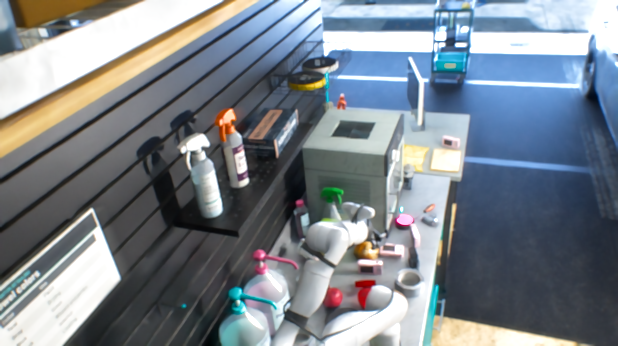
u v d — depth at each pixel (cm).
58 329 96.2
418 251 204.0
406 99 547.9
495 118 488.9
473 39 703.4
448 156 267.6
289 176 211.6
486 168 413.3
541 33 697.6
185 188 135.1
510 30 722.4
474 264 318.3
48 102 88.5
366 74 624.8
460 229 349.3
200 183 123.2
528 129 463.5
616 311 276.2
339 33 792.0
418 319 173.8
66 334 98.4
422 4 899.4
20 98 55.7
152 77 116.4
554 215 352.6
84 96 95.4
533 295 291.7
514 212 359.8
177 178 130.9
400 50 692.7
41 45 57.6
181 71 127.3
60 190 93.8
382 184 196.3
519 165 412.4
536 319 276.7
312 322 177.2
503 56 633.2
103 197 105.1
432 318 266.2
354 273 196.5
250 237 179.8
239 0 150.1
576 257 315.0
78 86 94.4
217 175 147.9
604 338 262.0
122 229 112.0
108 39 67.7
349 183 201.5
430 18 816.1
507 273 308.8
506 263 316.3
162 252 128.0
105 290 107.9
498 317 280.4
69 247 96.7
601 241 325.3
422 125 302.8
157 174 122.3
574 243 326.1
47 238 93.1
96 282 104.9
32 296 89.5
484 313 283.7
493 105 514.2
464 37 550.1
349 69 646.0
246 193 137.9
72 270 98.1
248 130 157.5
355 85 597.0
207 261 151.7
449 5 546.8
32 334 90.4
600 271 302.8
